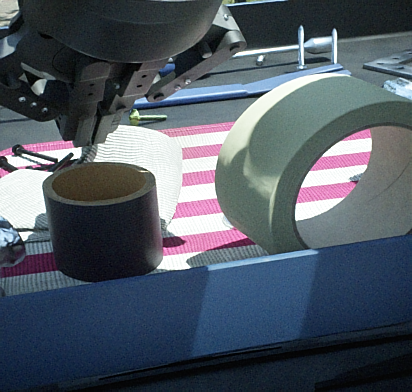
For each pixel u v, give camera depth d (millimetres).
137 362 391
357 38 838
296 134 394
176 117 672
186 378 891
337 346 928
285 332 402
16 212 507
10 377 379
